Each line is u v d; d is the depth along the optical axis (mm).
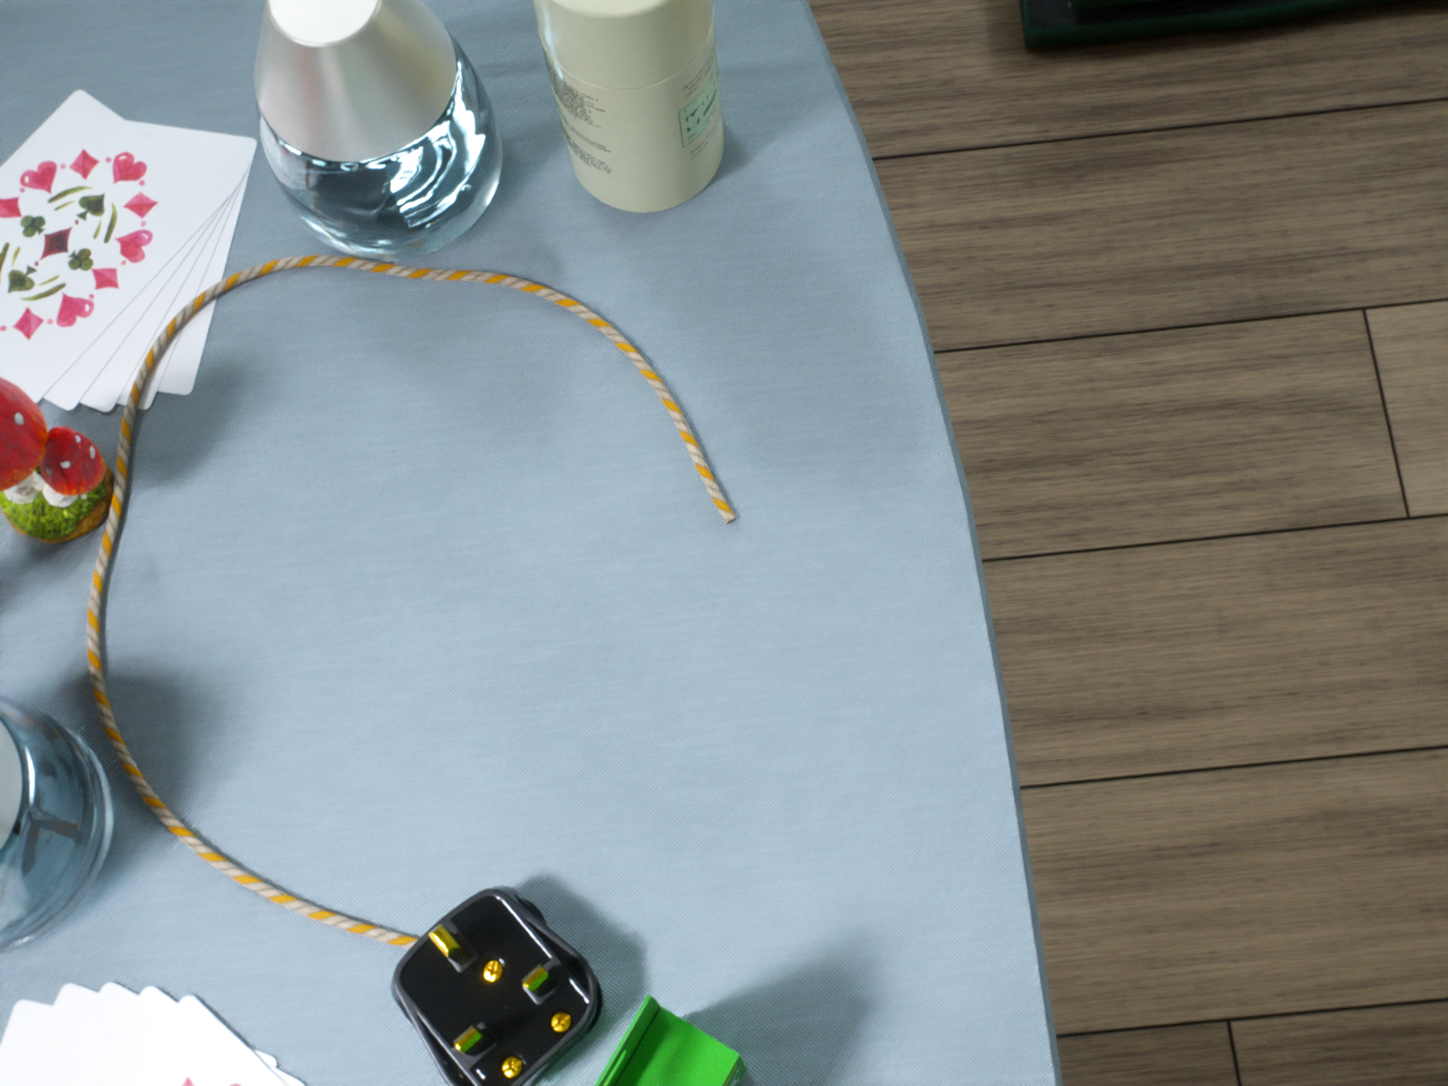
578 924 534
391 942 530
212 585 567
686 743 549
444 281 597
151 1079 521
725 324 591
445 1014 508
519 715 553
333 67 524
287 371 589
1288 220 1583
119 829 545
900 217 1592
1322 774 1438
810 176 606
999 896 534
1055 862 1420
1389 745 1444
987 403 1538
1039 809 1433
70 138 613
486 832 542
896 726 550
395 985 510
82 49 626
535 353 589
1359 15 1642
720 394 583
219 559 570
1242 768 1440
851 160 608
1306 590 1483
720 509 569
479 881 538
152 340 592
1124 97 1623
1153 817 1430
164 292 596
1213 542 1497
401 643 560
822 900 534
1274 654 1467
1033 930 531
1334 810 1429
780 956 530
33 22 629
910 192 1599
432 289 596
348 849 542
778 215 602
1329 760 1441
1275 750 1444
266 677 558
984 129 1616
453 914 515
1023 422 1532
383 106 538
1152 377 1542
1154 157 1604
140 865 541
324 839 543
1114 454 1522
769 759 547
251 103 618
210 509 575
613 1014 526
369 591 566
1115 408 1534
